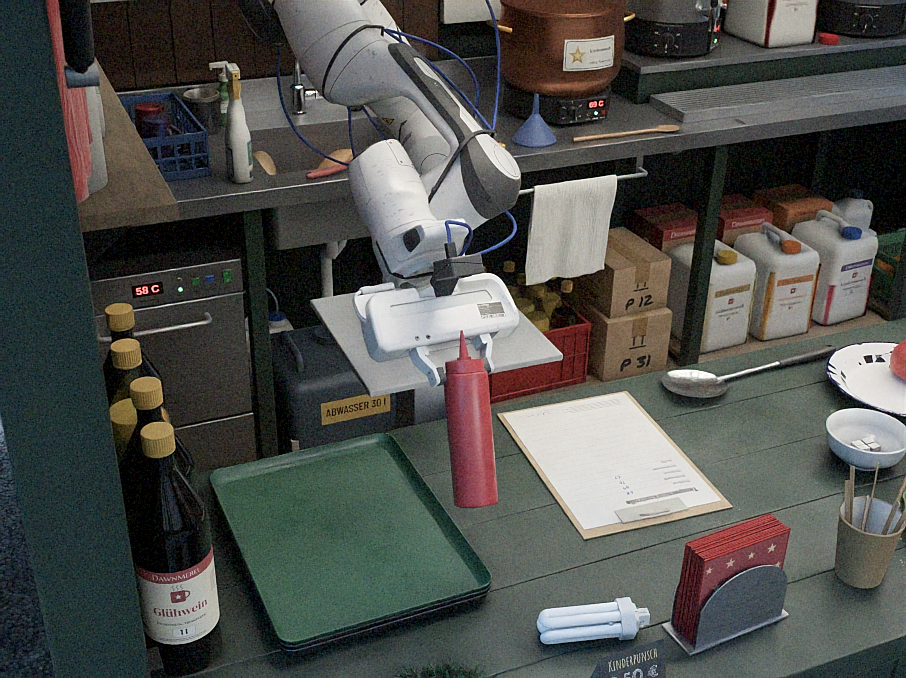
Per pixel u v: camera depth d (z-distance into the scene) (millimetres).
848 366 1878
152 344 2706
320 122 3055
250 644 1309
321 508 1506
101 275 2603
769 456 1661
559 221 2919
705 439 1699
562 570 1432
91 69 862
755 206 3784
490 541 1480
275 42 1581
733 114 3148
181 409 2819
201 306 2712
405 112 1778
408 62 1423
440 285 1323
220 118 2958
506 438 1692
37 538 989
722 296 3462
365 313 1311
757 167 3981
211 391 2829
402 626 1339
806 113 3193
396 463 1599
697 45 3249
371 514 1496
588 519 1517
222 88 2973
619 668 1239
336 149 3108
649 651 1250
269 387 2886
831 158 4101
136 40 2937
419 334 1313
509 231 3690
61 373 928
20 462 950
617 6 2963
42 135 835
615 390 1818
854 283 3687
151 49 2962
